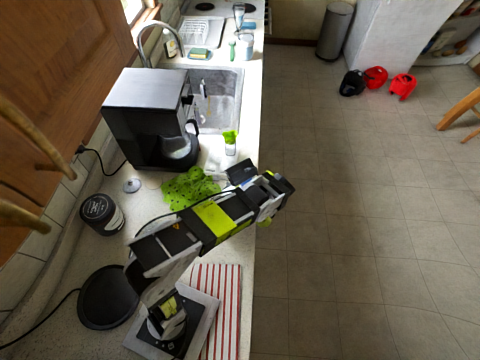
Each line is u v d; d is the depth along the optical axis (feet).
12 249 0.948
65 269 2.589
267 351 4.626
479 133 7.876
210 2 6.341
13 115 0.760
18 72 0.937
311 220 6.151
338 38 9.329
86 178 2.954
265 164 7.120
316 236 5.922
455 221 6.158
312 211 6.290
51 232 2.435
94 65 1.331
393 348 4.686
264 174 1.843
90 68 1.300
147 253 1.130
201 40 5.200
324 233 5.966
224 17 5.857
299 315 4.980
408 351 4.685
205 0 6.416
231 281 2.537
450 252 5.719
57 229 2.514
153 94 2.504
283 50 10.549
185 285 2.469
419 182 6.811
